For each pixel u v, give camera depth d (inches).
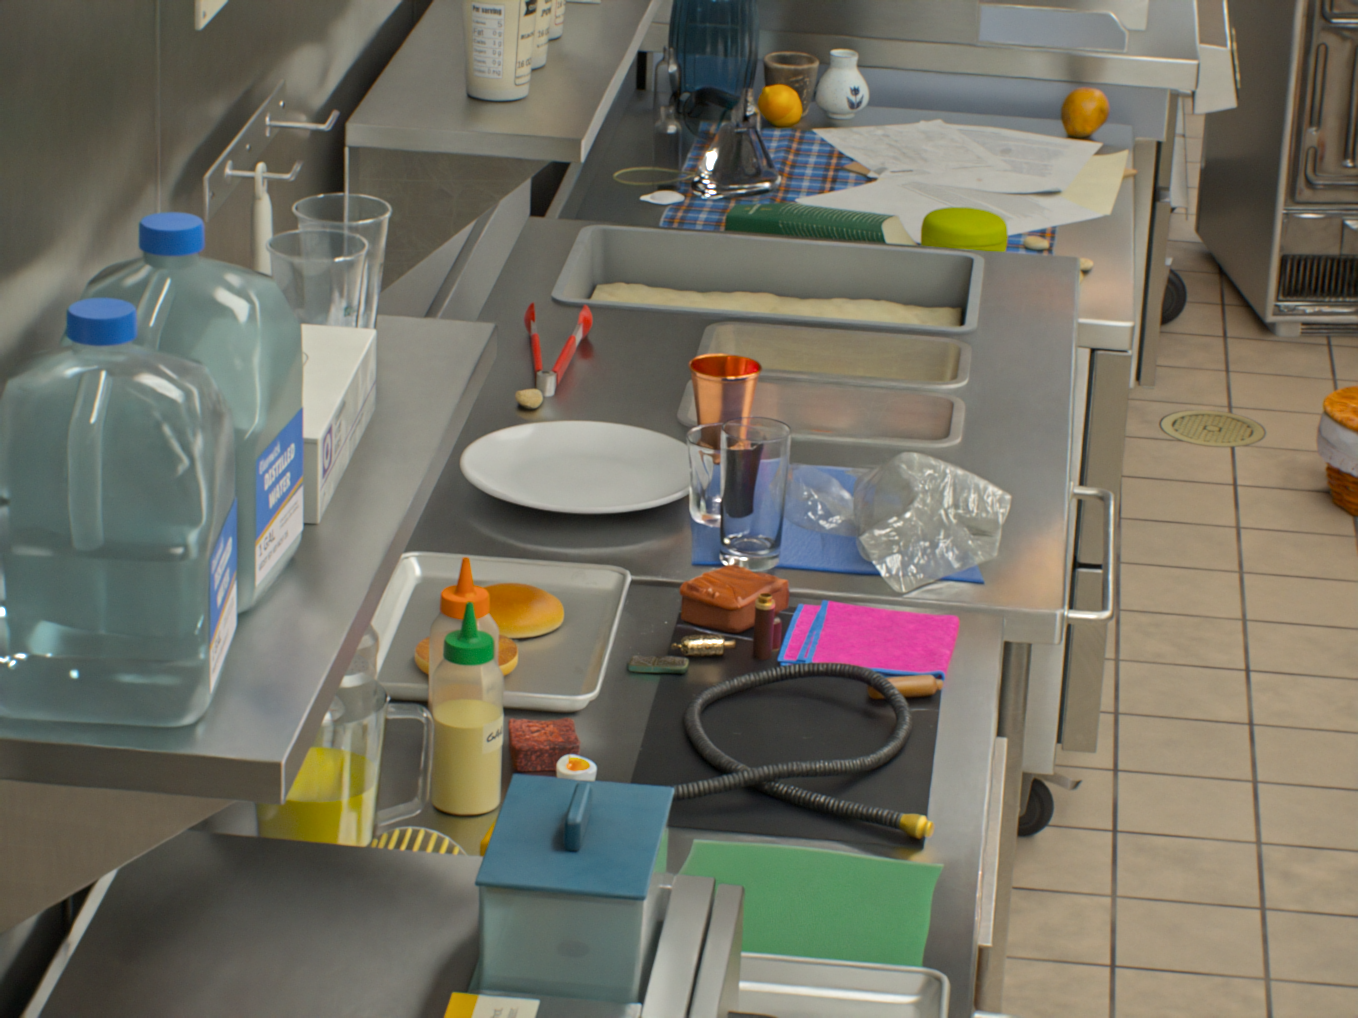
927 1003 121.92
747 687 144.00
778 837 132.99
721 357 168.48
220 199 128.89
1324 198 294.39
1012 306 189.85
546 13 157.73
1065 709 209.37
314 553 104.51
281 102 137.83
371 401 114.27
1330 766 225.33
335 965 104.55
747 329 184.88
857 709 143.16
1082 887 209.45
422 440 112.97
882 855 132.03
